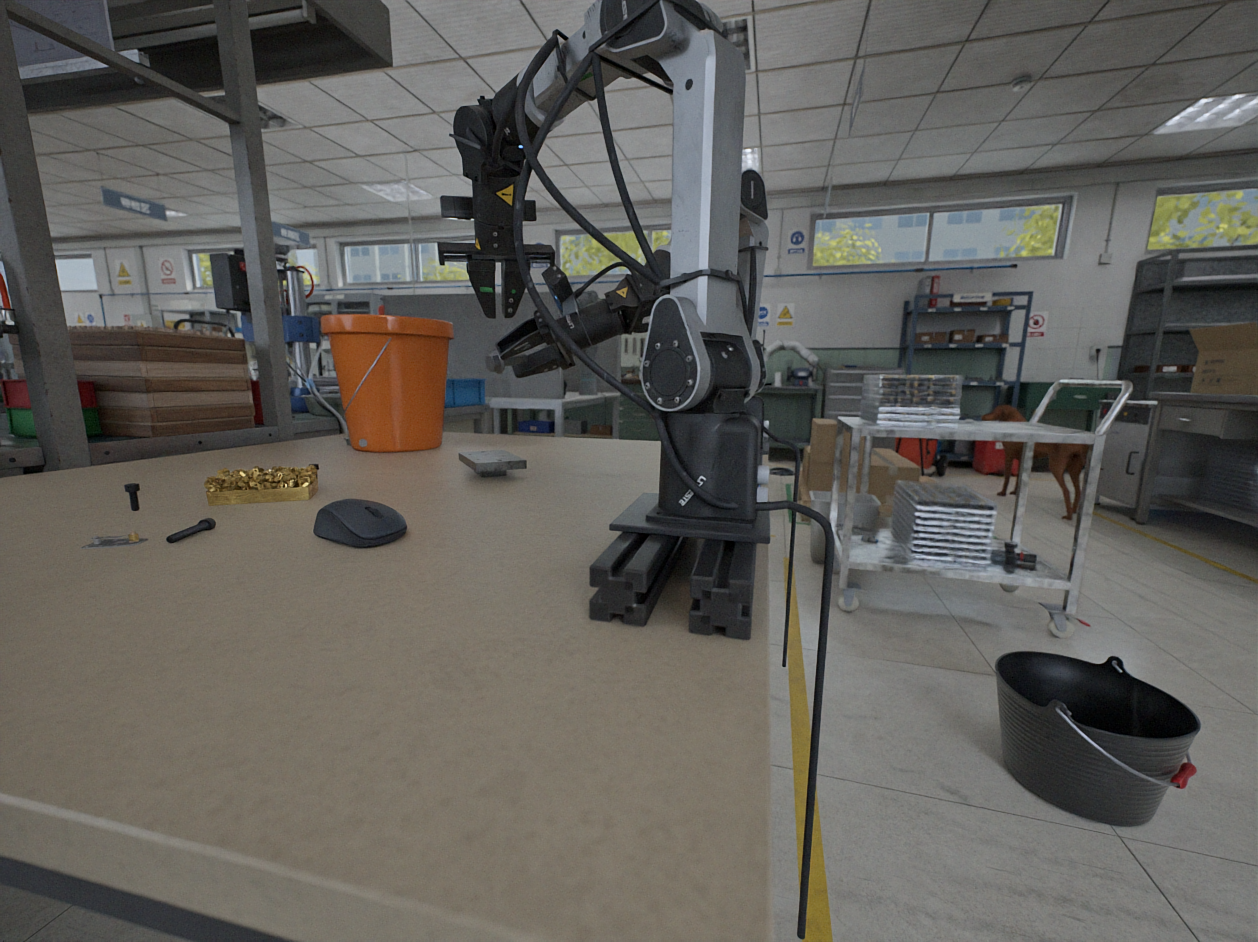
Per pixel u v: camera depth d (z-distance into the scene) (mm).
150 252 8329
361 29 1588
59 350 974
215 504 680
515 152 624
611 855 193
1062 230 5416
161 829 203
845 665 1716
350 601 401
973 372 5733
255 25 1636
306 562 482
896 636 1915
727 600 345
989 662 1752
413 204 6471
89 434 1136
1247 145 4759
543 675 305
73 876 233
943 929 909
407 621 370
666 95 3896
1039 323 5509
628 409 6088
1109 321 5365
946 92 3834
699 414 443
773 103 3991
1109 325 5370
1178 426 3171
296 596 409
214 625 362
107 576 447
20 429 1099
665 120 4268
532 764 236
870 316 5897
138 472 891
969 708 1507
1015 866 1028
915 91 3826
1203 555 2875
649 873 186
